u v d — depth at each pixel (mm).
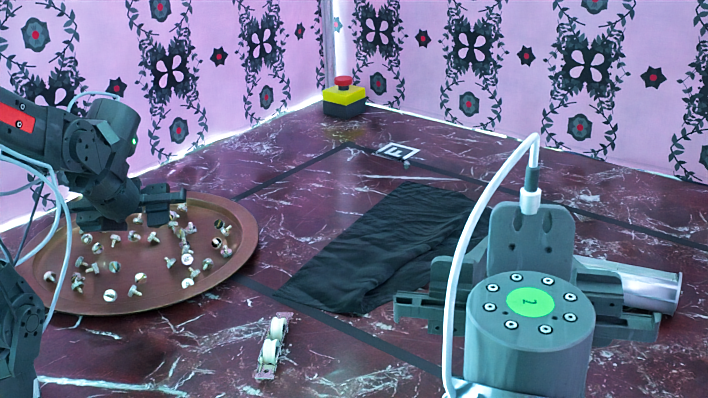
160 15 1274
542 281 370
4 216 1148
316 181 1271
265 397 784
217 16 1370
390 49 1535
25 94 1116
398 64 1537
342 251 1051
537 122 1365
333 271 1004
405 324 892
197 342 874
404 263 991
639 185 1215
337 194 1222
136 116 891
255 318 914
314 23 1593
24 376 754
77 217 954
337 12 1591
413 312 488
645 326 458
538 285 368
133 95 1270
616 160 1291
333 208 1176
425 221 1124
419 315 488
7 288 723
